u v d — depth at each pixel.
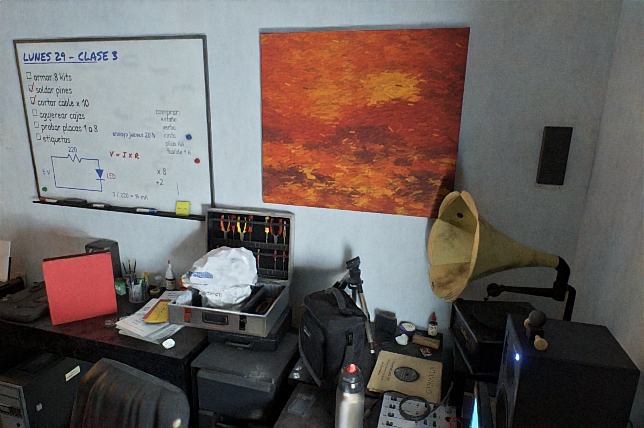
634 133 1.304
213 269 1.876
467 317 1.630
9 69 2.362
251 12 1.892
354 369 1.224
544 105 1.651
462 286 1.375
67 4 2.152
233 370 1.687
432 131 1.756
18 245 2.688
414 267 1.967
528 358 0.988
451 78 1.685
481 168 1.775
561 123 1.649
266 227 2.071
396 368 1.681
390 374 1.640
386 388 1.558
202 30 1.979
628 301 1.237
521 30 1.611
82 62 2.197
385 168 1.851
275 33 1.843
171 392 1.223
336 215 2.015
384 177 1.862
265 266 2.123
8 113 2.443
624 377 0.942
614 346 1.025
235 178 2.122
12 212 2.631
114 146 2.270
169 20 2.014
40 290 2.234
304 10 1.823
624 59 1.437
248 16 1.900
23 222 2.625
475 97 1.714
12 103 2.416
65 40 2.190
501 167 1.751
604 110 1.579
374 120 1.813
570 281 1.784
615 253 1.359
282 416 1.430
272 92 1.913
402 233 1.943
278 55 1.863
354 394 1.206
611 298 1.357
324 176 1.941
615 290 1.332
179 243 2.321
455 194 1.542
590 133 1.629
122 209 2.336
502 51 1.646
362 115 1.823
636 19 1.370
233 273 1.847
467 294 1.926
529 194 1.746
